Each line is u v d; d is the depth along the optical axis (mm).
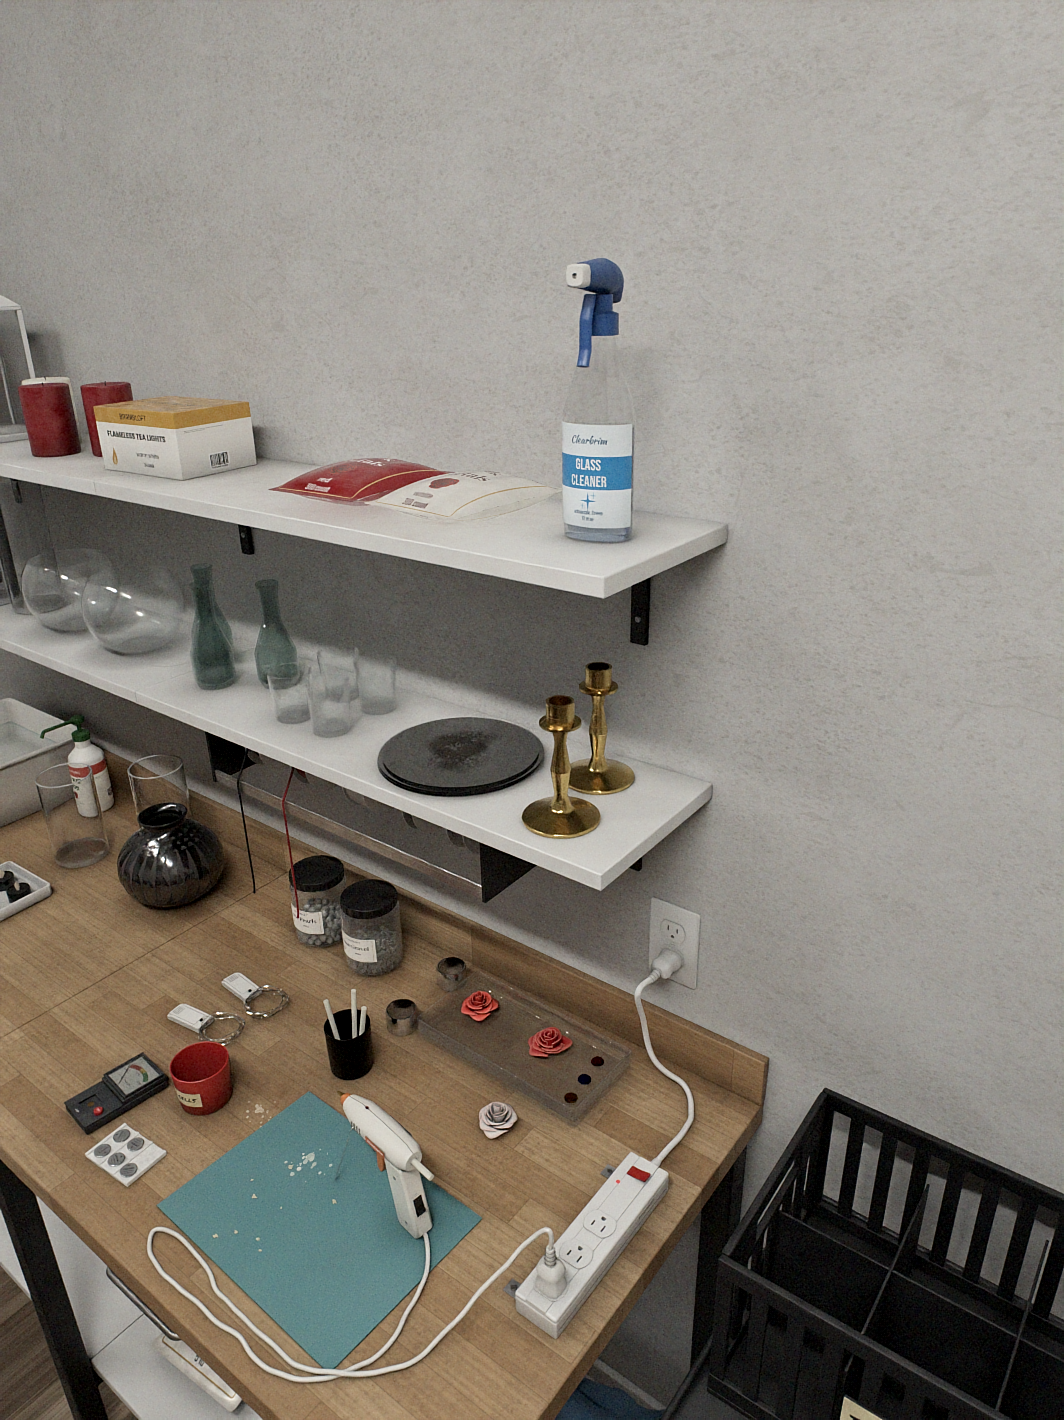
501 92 1006
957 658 916
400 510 1002
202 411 1283
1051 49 723
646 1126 1213
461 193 1076
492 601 1250
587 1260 1016
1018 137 753
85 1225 1100
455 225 1094
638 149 939
